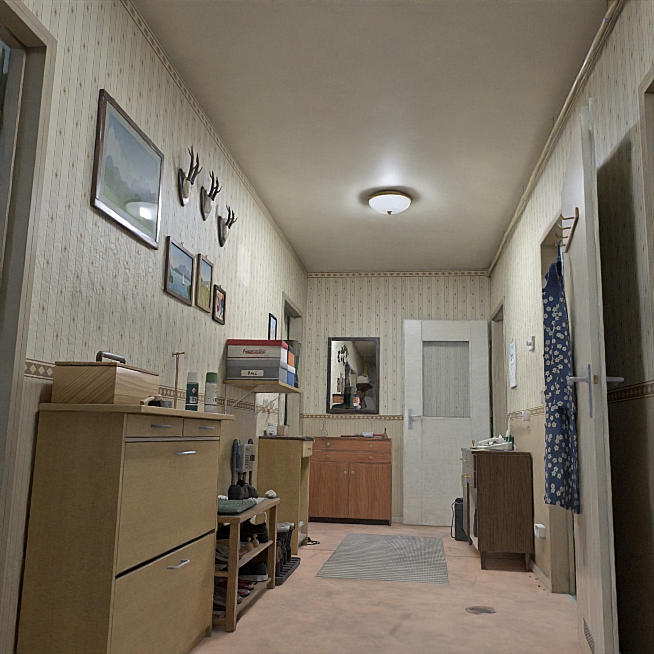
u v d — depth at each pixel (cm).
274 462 455.0
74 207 210.5
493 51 280.9
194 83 312.5
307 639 262.6
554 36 269.4
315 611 304.1
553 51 279.9
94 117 223.6
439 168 404.9
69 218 207.4
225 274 379.2
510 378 501.9
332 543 493.7
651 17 207.4
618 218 240.7
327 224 518.4
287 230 536.2
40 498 184.0
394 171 411.2
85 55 217.5
